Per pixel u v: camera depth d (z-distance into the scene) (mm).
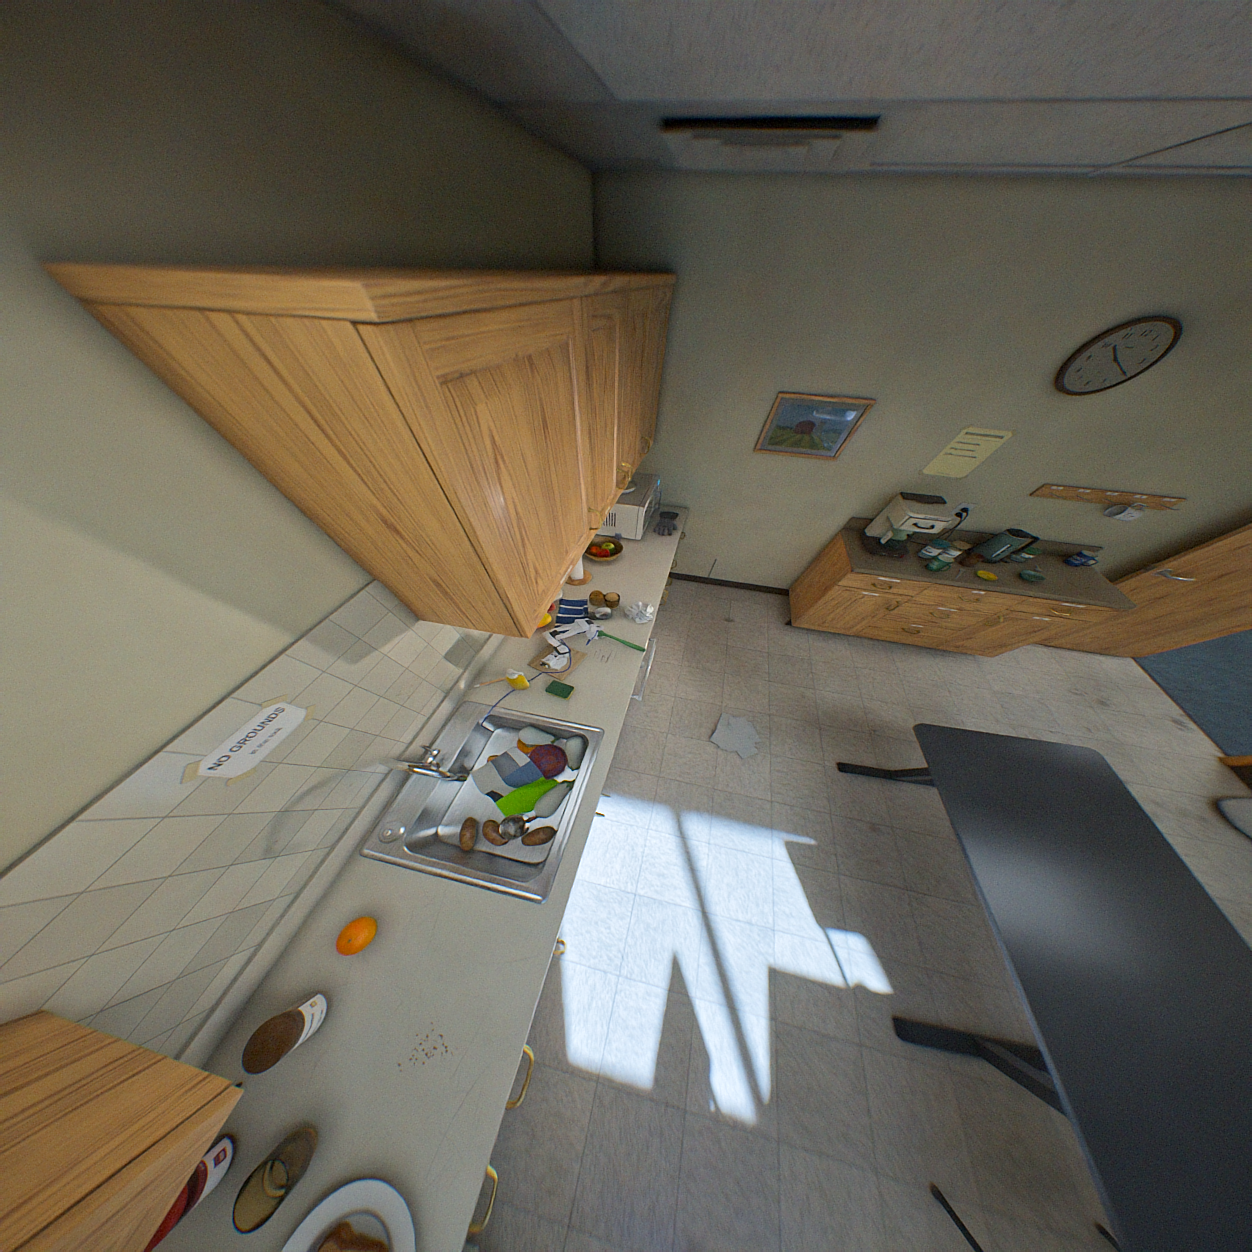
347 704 774
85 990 477
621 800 1764
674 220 1195
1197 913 1007
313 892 819
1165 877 1066
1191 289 1105
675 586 2965
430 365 367
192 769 524
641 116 710
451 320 377
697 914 1461
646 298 1046
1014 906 1005
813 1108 1130
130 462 392
